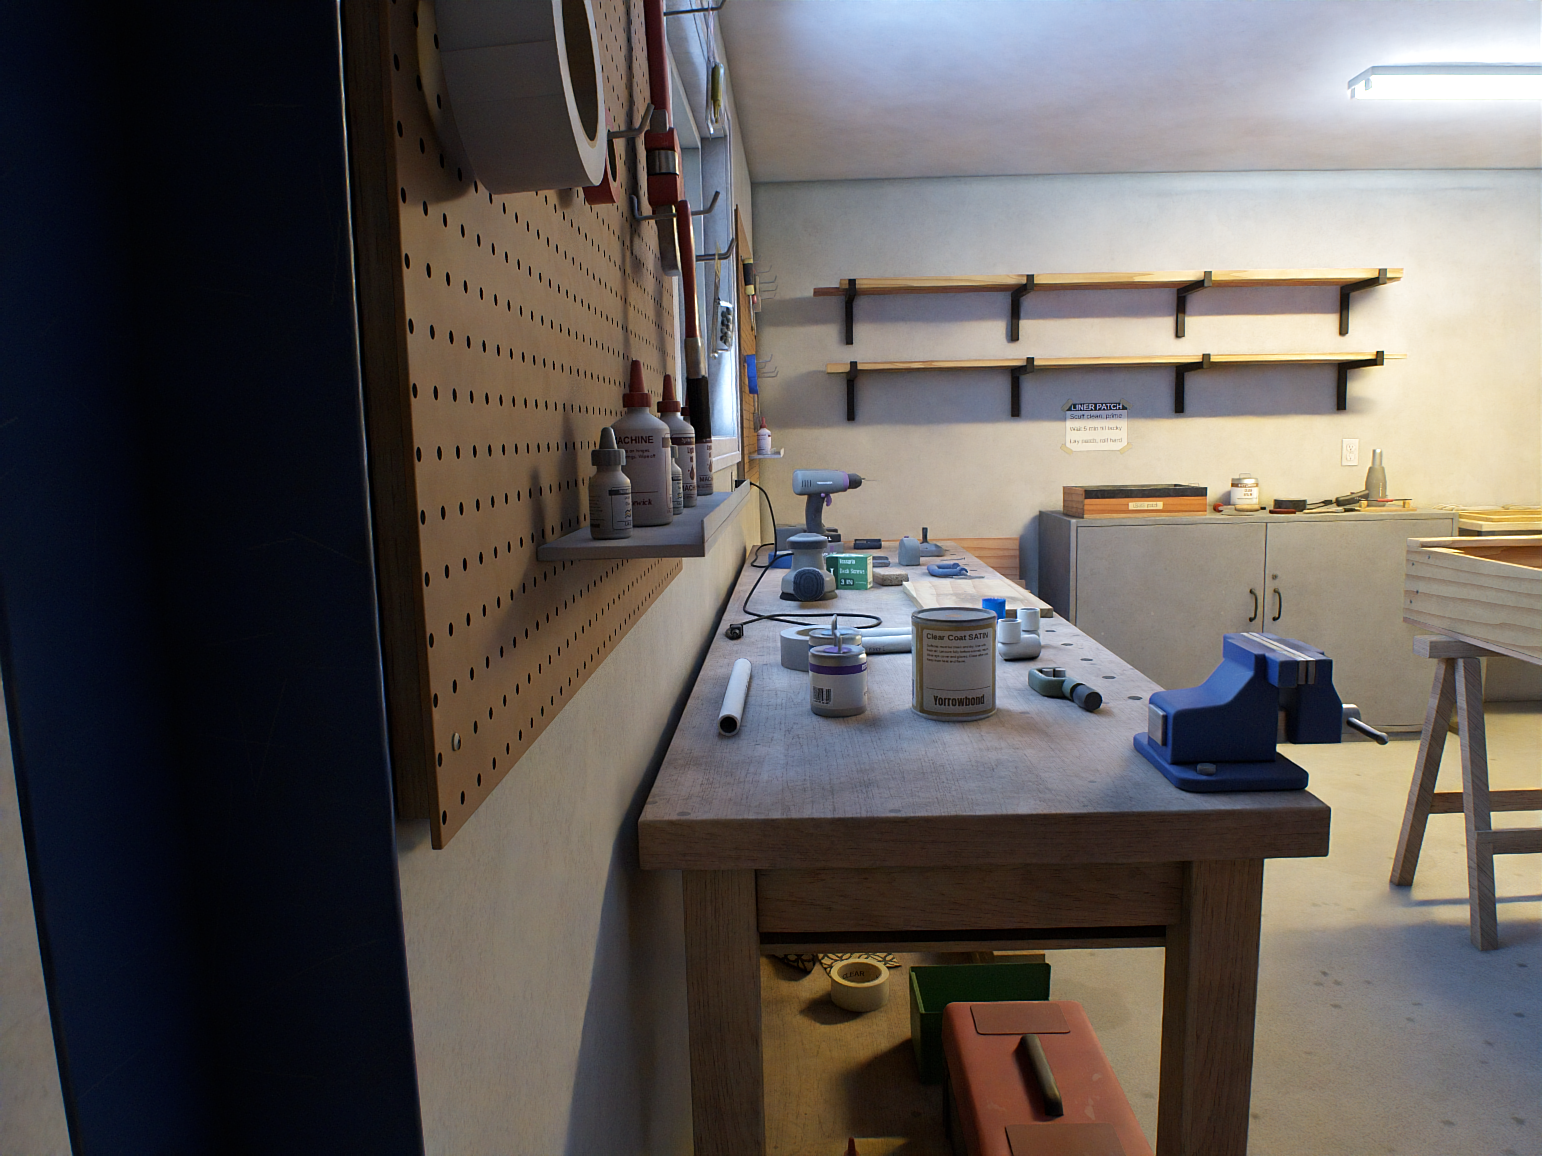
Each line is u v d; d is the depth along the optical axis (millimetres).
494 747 530
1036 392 4583
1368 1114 1906
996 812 989
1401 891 2826
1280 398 4554
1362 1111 1916
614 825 990
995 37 2862
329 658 175
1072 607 4130
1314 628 4113
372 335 432
